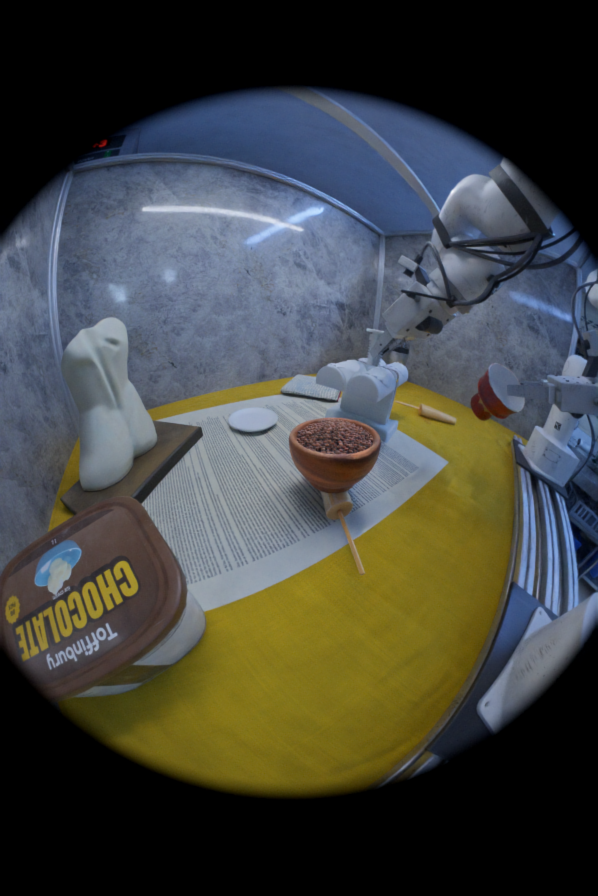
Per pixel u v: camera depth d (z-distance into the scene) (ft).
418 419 1.589
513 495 0.784
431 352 2.299
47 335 0.626
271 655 0.346
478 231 0.338
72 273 0.579
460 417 1.754
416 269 0.680
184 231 0.938
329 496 0.735
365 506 0.807
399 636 0.366
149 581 0.253
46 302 0.516
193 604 0.338
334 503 0.694
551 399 0.418
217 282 1.367
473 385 1.957
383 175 1.419
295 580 0.547
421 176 1.071
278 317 1.892
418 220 2.641
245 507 0.785
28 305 0.335
